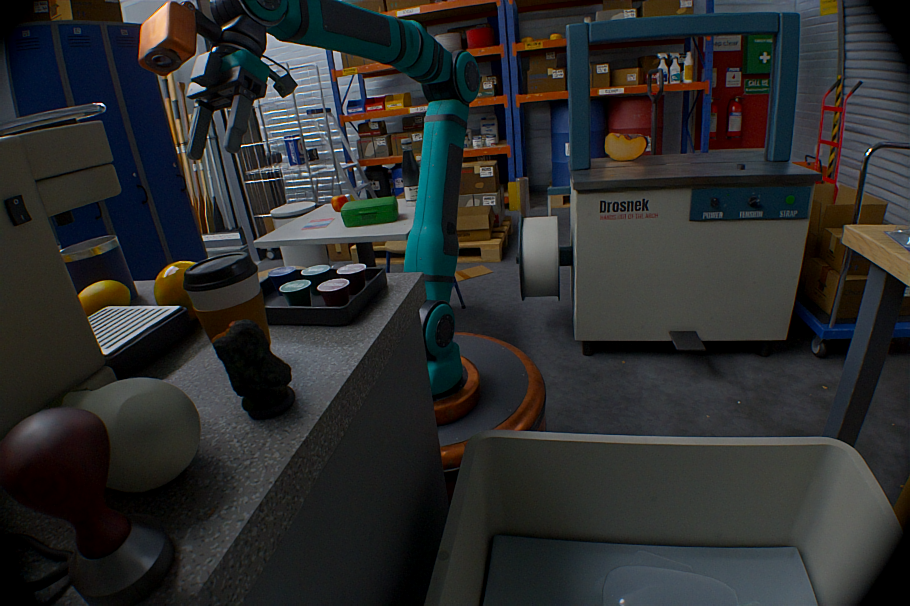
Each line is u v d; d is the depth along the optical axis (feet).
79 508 0.618
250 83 1.793
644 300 5.939
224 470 0.979
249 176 12.677
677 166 5.784
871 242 1.900
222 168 12.777
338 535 1.205
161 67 1.567
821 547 1.832
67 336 1.159
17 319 1.018
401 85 17.536
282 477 0.965
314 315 1.609
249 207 12.461
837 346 5.949
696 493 2.052
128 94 7.002
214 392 1.287
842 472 1.757
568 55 5.608
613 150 6.627
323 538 1.125
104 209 6.671
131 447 0.798
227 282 1.219
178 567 0.746
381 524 1.508
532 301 8.547
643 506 2.148
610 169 6.018
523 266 6.426
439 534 2.250
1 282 0.976
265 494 0.904
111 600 0.646
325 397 1.209
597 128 14.346
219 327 1.263
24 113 5.266
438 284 3.328
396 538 1.645
